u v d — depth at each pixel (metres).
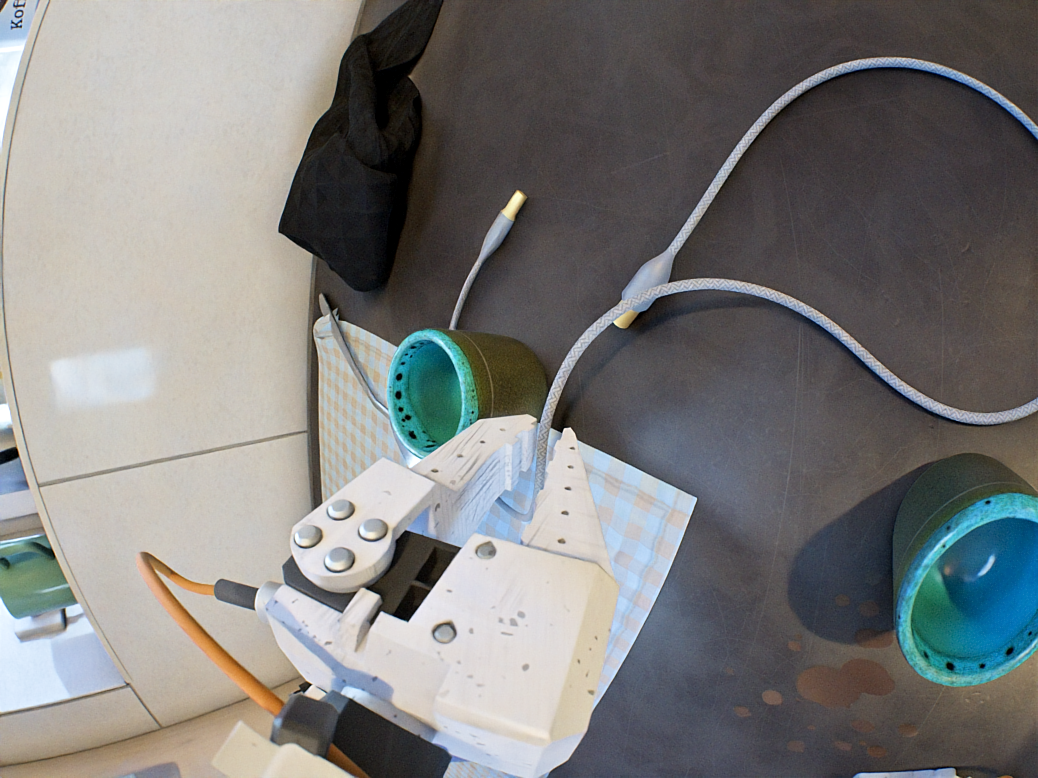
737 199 0.121
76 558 0.222
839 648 0.110
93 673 0.250
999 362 0.070
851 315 0.103
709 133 0.122
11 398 0.163
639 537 0.164
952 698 0.074
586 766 0.203
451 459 0.121
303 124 0.275
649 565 0.162
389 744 0.055
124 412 0.243
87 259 0.190
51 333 0.182
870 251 0.096
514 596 0.076
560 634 0.068
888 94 0.077
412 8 0.211
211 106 0.216
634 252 0.150
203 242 0.255
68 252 0.177
